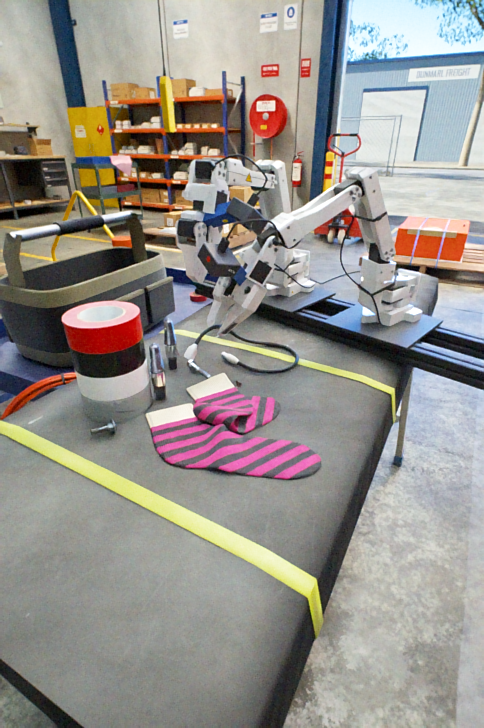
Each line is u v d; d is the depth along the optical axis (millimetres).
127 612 303
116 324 451
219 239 606
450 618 1046
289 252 767
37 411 535
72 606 307
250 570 339
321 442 478
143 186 7599
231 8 5823
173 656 277
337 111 5781
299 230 565
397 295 686
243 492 412
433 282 1072
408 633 1013
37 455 460
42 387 727
